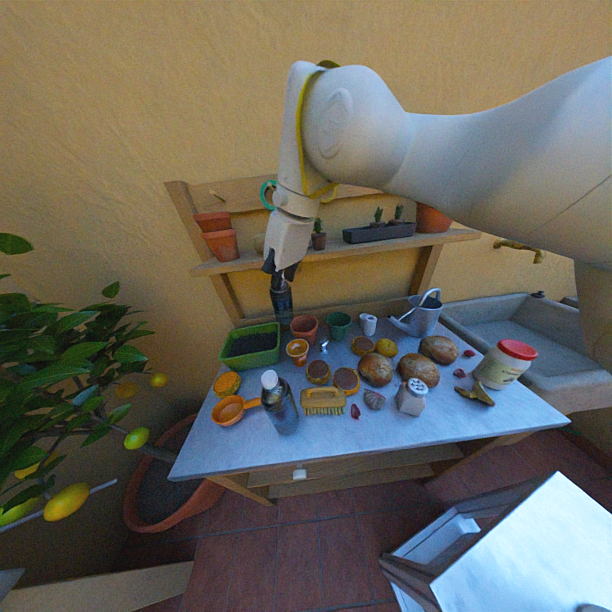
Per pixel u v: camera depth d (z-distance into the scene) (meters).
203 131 0.395
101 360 0.457
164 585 0.556
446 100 0.399
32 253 0.512
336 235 0.556
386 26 0.333
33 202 0.443
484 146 0.127
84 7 0.297
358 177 0.162
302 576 0.630
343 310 0.653
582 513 0.317
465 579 0.276
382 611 0.559
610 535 0.295
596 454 0.788
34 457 0.291
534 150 0.085
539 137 0.083
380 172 0.175
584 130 0.074
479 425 0.338
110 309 0.471
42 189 0.430
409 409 0.358
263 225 0.521
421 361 0.418
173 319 0.695
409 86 0.381
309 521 0.741
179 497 0.646
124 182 0.436
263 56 0.342
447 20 0.335
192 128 0.391
